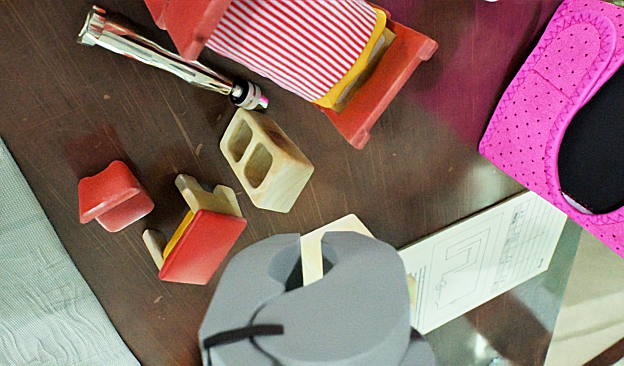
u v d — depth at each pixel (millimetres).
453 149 486
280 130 341
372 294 160
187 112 332
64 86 286
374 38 264
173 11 230
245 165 326
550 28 428
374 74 287
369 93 286
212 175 372
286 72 253
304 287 168
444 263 606
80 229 347
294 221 443
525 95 447
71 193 328
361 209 476
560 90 421
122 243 371
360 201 468
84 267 368
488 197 568
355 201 465
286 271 211
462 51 414
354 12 252
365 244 205
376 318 146
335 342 136
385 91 278
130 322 424
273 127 338
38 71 275
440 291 645
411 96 418
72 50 277
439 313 683
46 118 292
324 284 169
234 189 390
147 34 290
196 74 299
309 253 443
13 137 290
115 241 367
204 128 345
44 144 301
